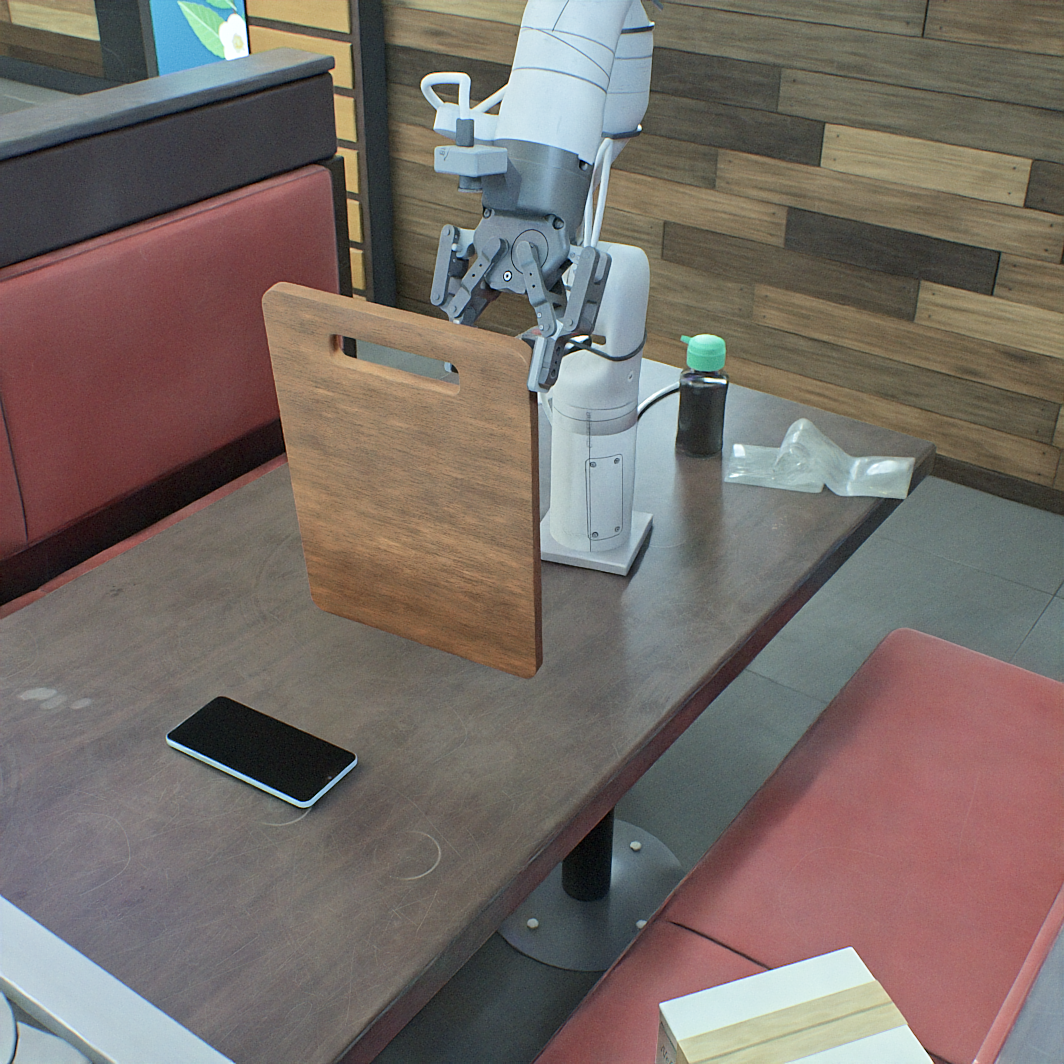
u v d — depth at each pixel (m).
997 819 1.561
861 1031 1.127
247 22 3.761
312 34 3.642
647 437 1.751
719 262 3.303
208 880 1.088
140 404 1.965
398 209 3.851
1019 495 3.093
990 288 2.930
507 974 1.942
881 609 2.734
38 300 1.772
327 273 2.215
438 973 1.040
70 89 6.170
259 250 2.066
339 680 1.311
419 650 1.354
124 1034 0.587
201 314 2.010
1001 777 1.622
